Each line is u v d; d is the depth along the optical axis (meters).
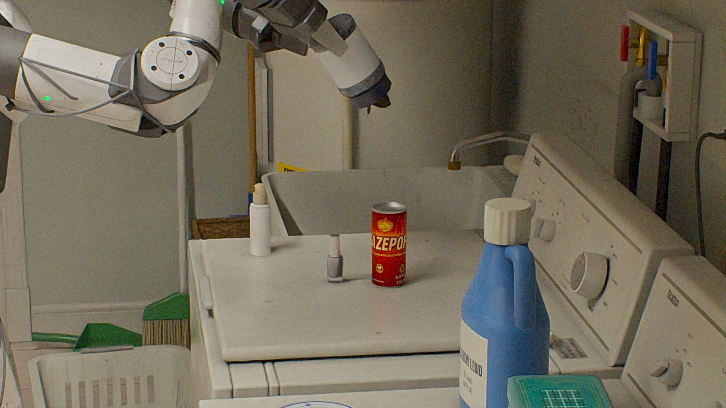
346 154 3.643
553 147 2.852
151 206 5.038
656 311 2.239
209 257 2.743
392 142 3.672
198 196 5.051
